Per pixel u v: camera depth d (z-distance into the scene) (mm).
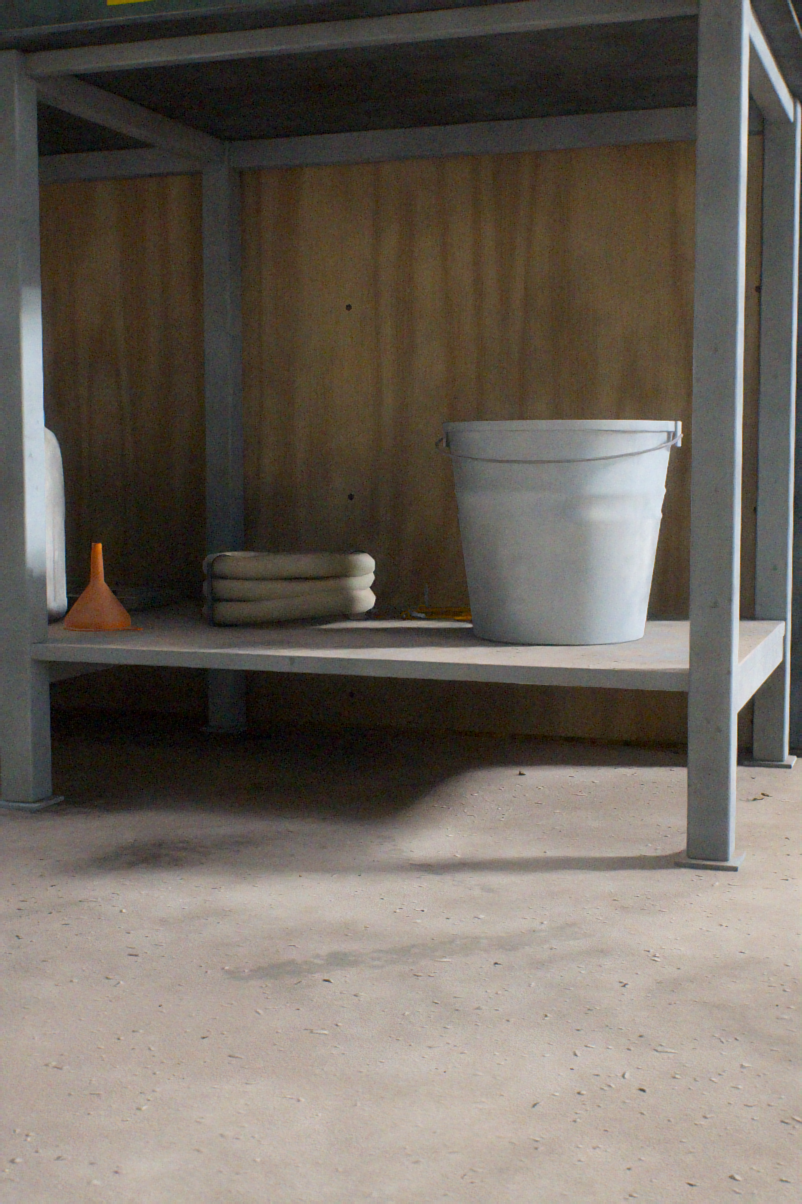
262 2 1706
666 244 2173
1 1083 1044
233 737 2338
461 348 2285
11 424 1828
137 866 1599
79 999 1206
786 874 1564
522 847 1675
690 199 2156
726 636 1569
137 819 1808
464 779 2029
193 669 2477
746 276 2140
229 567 1994
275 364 2386
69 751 2228
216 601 2035
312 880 1545
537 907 1451
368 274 2323
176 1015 1171
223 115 2141
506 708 2307
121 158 2374
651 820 1798
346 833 1738
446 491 2311
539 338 2244
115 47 1764
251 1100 1016
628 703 2245
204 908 1450
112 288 2469
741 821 1793
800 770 2084
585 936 1363
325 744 2279
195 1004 1195
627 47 1790
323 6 1626
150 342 2454
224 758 2174
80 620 1978
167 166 2349
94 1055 1093
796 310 2085
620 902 1467
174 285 2432
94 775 2059
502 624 1837
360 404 2345
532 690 2292
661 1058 1086
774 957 1305
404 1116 991
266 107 2093
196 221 2410
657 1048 1104
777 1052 1096
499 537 1814
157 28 1708
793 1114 993
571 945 1338
